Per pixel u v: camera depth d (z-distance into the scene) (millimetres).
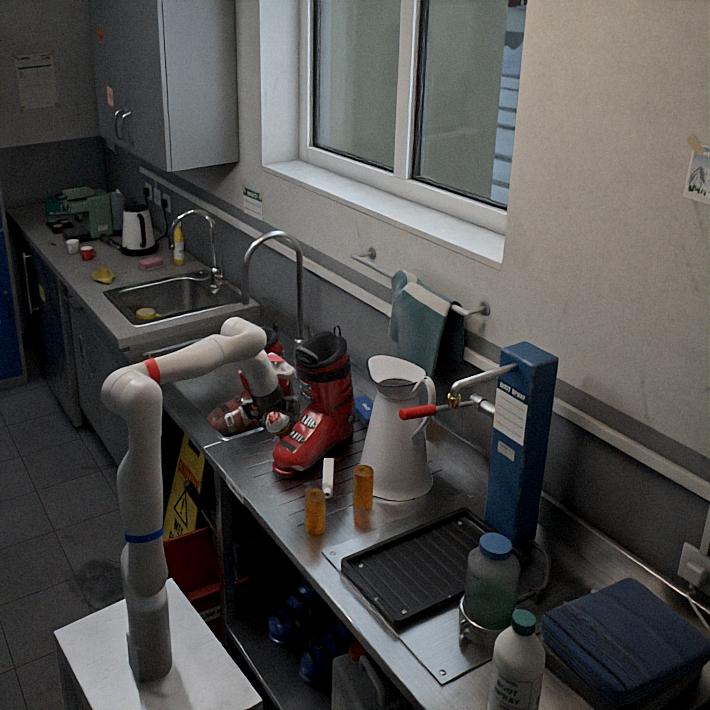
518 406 1741
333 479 2131
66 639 1859
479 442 2132
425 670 1553
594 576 1772
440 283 2156
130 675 1759
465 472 2142
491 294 1987
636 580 1631
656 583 1660
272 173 2884
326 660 2240
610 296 1670
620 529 1760
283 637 2381
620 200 1605
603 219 1650
